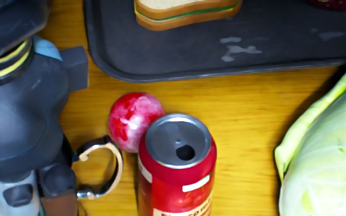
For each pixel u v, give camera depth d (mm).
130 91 997
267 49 1030
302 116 898
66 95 663
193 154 882
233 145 961
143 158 816
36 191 685
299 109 989
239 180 937
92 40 1007
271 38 1040
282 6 1068
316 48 1033
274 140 965
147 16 1025
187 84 1004
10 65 599
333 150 825
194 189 820
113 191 926
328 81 1011
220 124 975
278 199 925
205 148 815
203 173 811
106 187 870
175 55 1022
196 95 996
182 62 1017
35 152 635
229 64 1017
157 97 993
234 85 1005
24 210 684
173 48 1028
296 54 1027
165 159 806
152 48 1027
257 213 915
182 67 1013
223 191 929
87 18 1025
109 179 934
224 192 928
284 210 835
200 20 1046
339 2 1043
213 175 834
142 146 820
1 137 617
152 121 915
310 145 848
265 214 915
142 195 853
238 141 964
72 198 838
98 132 966
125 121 912
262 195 927
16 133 620
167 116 829
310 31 1047
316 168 821
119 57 1019
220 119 979
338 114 857
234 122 977
